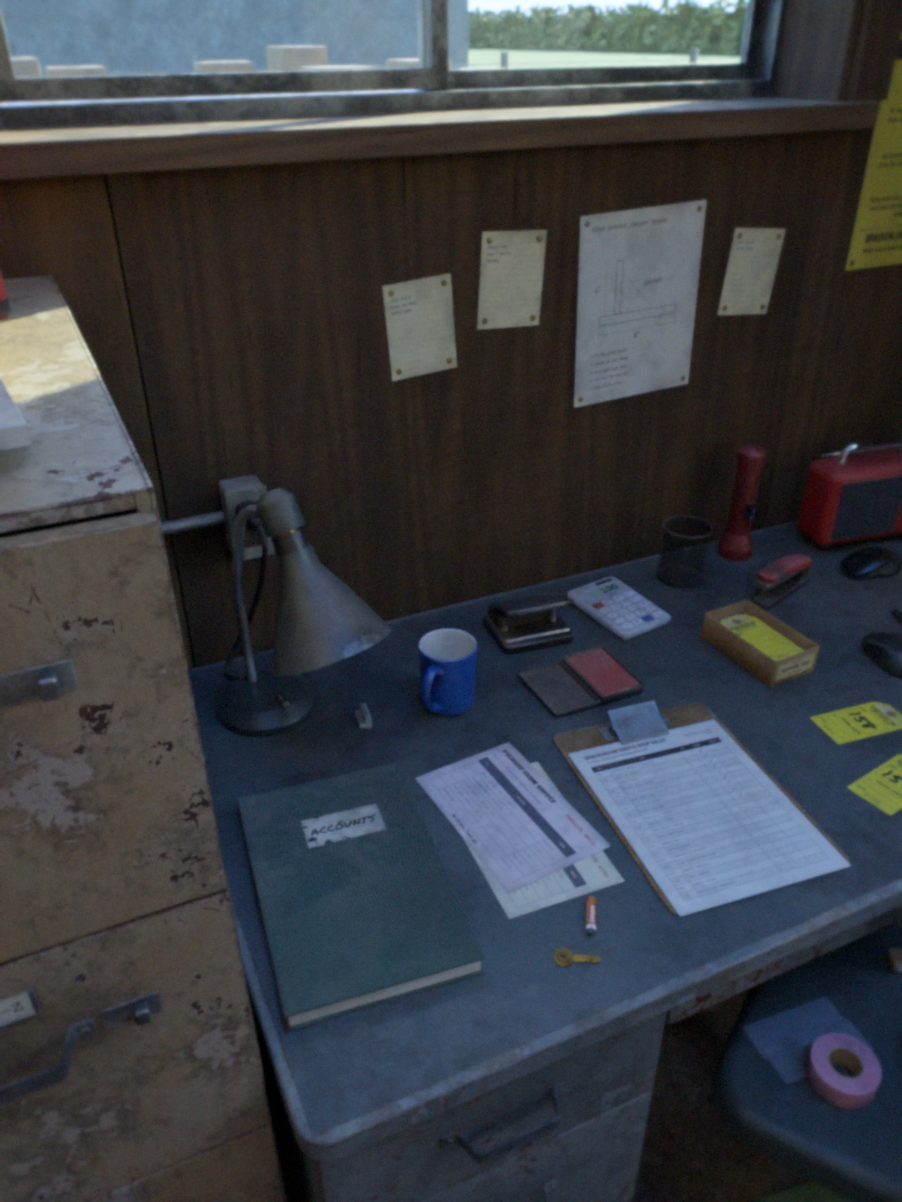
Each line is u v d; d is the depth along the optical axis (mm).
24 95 1116
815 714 1294
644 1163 1519
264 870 1029
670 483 1641
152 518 558
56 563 542
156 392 1199
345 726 1280
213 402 1236
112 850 657
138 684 603
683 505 1679
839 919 1002
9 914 646
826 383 1683
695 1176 1501
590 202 1324
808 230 1505
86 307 1117
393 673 1384
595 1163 1107
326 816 1099
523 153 1250
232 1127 864
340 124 1138
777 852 1073
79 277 1099
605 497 1594
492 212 1271
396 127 1138
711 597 1562
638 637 1461
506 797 1156
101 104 1145
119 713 607
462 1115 929
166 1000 750
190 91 1185
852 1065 1156
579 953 962
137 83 1157
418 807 1145
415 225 1236
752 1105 1125
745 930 985
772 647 1377
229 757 1227
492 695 1336
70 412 674
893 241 1588
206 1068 810
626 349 1466
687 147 1346
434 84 1303
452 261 1281
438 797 1157
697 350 1527
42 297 969
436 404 1375
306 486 1350
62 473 581
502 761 1213
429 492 1442
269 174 1132
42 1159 778
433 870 1027
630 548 1675
